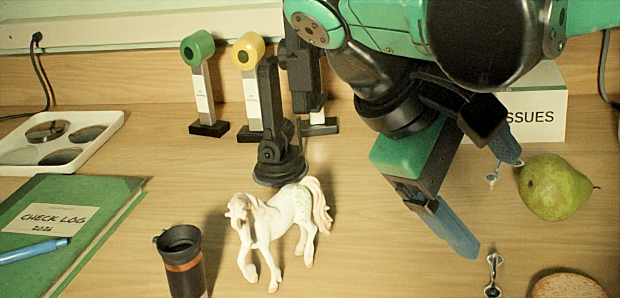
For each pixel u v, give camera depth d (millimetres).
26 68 1067
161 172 819
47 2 1050
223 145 866
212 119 894
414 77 336
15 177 860
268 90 720
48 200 751
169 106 1015
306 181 600
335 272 597
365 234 644
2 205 754
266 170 755
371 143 816
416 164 359
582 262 566
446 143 374
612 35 823
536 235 608
